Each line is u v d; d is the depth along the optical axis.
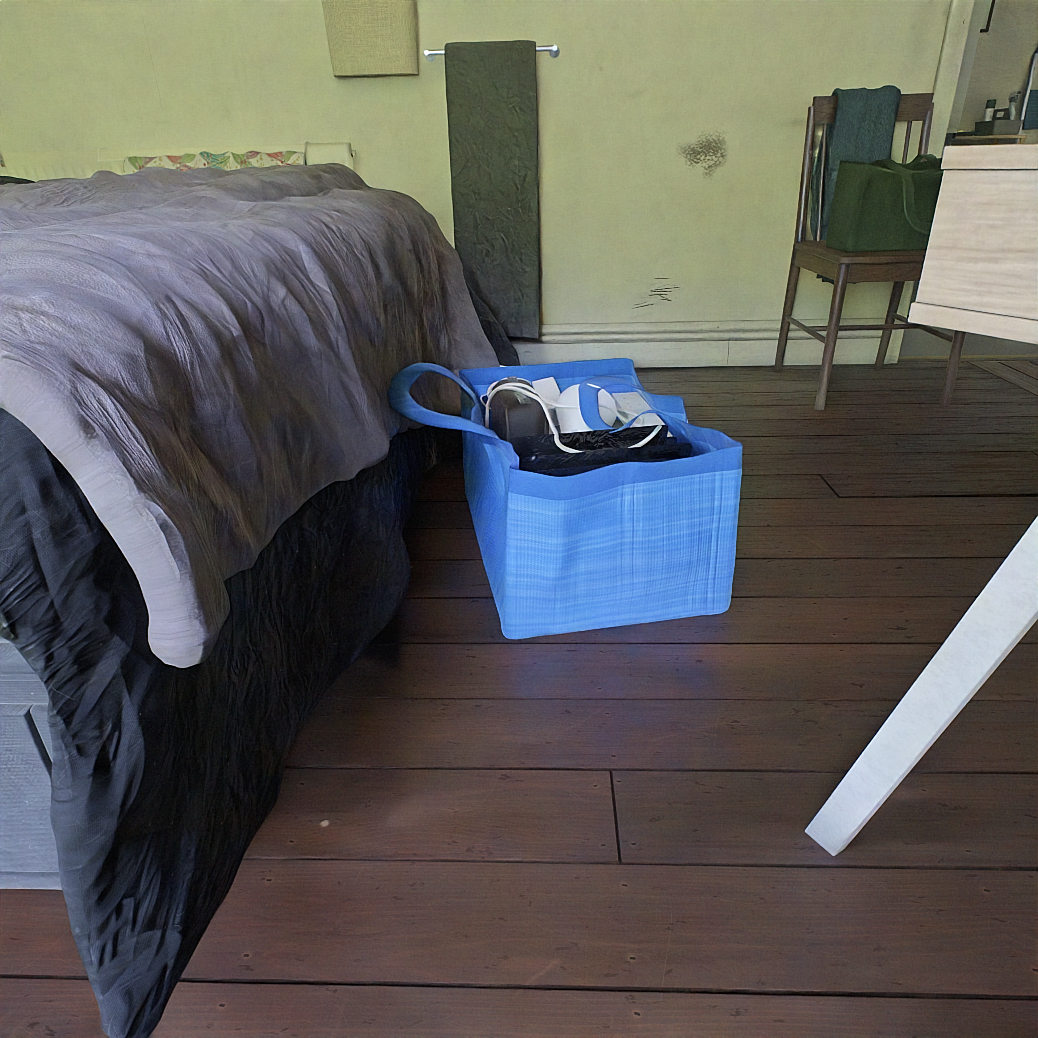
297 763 0.979
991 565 1.393
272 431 0.740
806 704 1.057
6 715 0.626
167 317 0.573
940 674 0.652
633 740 1.002
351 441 0.952
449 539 1.546
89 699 0.462
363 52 2.232
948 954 0.725
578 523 1.112
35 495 0.434
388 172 2.479
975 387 2.414
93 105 2.419
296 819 0.896
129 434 0.479
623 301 2.646
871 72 2.300
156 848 0.540
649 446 1.212
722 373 2.646
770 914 0.768
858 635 1.204
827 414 2.210
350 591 0.988
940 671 0.651
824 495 1.692
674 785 0.928
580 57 2.309
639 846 0.848
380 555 1.048
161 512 0.471
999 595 0.588
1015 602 0.578
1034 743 0.977
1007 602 0.584
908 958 0.723
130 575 0.507
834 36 2.260
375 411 1.033
